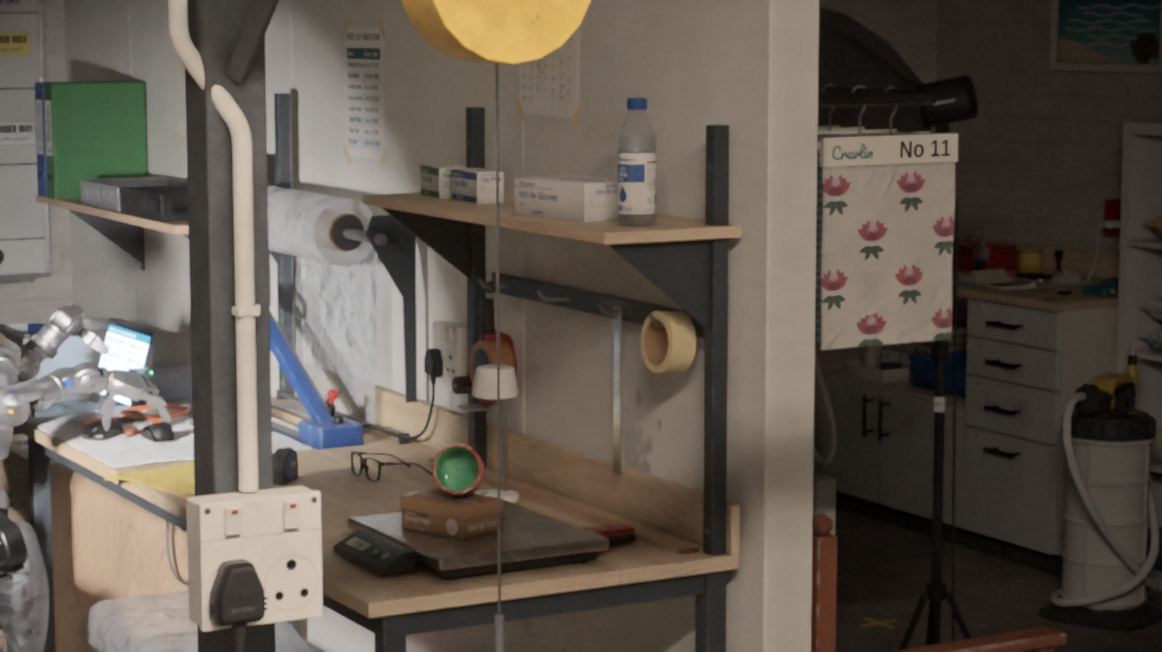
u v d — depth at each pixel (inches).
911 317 171.80
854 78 217.86
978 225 347.36
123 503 226.53
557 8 75.10
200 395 88.87
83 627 225.99
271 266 235.04
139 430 207.88
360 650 221.75
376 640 150.82
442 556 153.76
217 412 87.89
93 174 261.47
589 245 178.81
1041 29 332.47
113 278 278.60
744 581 162.91
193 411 89.65
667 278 157.78
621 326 175.39
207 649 89.98
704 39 162.95
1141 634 275.39
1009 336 305.86
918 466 324.51
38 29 286.89
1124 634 275.39
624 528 165.86
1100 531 274.23
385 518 165.39
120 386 199.75
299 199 221.32
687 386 167.80
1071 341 298.98
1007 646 172.44
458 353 196.13
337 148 218.96
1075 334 299.17
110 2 273.13
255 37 84.72
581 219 162.21
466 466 162.71
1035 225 336.26
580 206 162.19
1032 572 306.06
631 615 176.84
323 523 171.96
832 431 321.06
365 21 211.72
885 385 333.04
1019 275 325.52
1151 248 299.44
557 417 184.99
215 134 86.63
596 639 181.78
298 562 88.36
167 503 180.76
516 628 193.44
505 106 189.28
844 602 290.48
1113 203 319.47
